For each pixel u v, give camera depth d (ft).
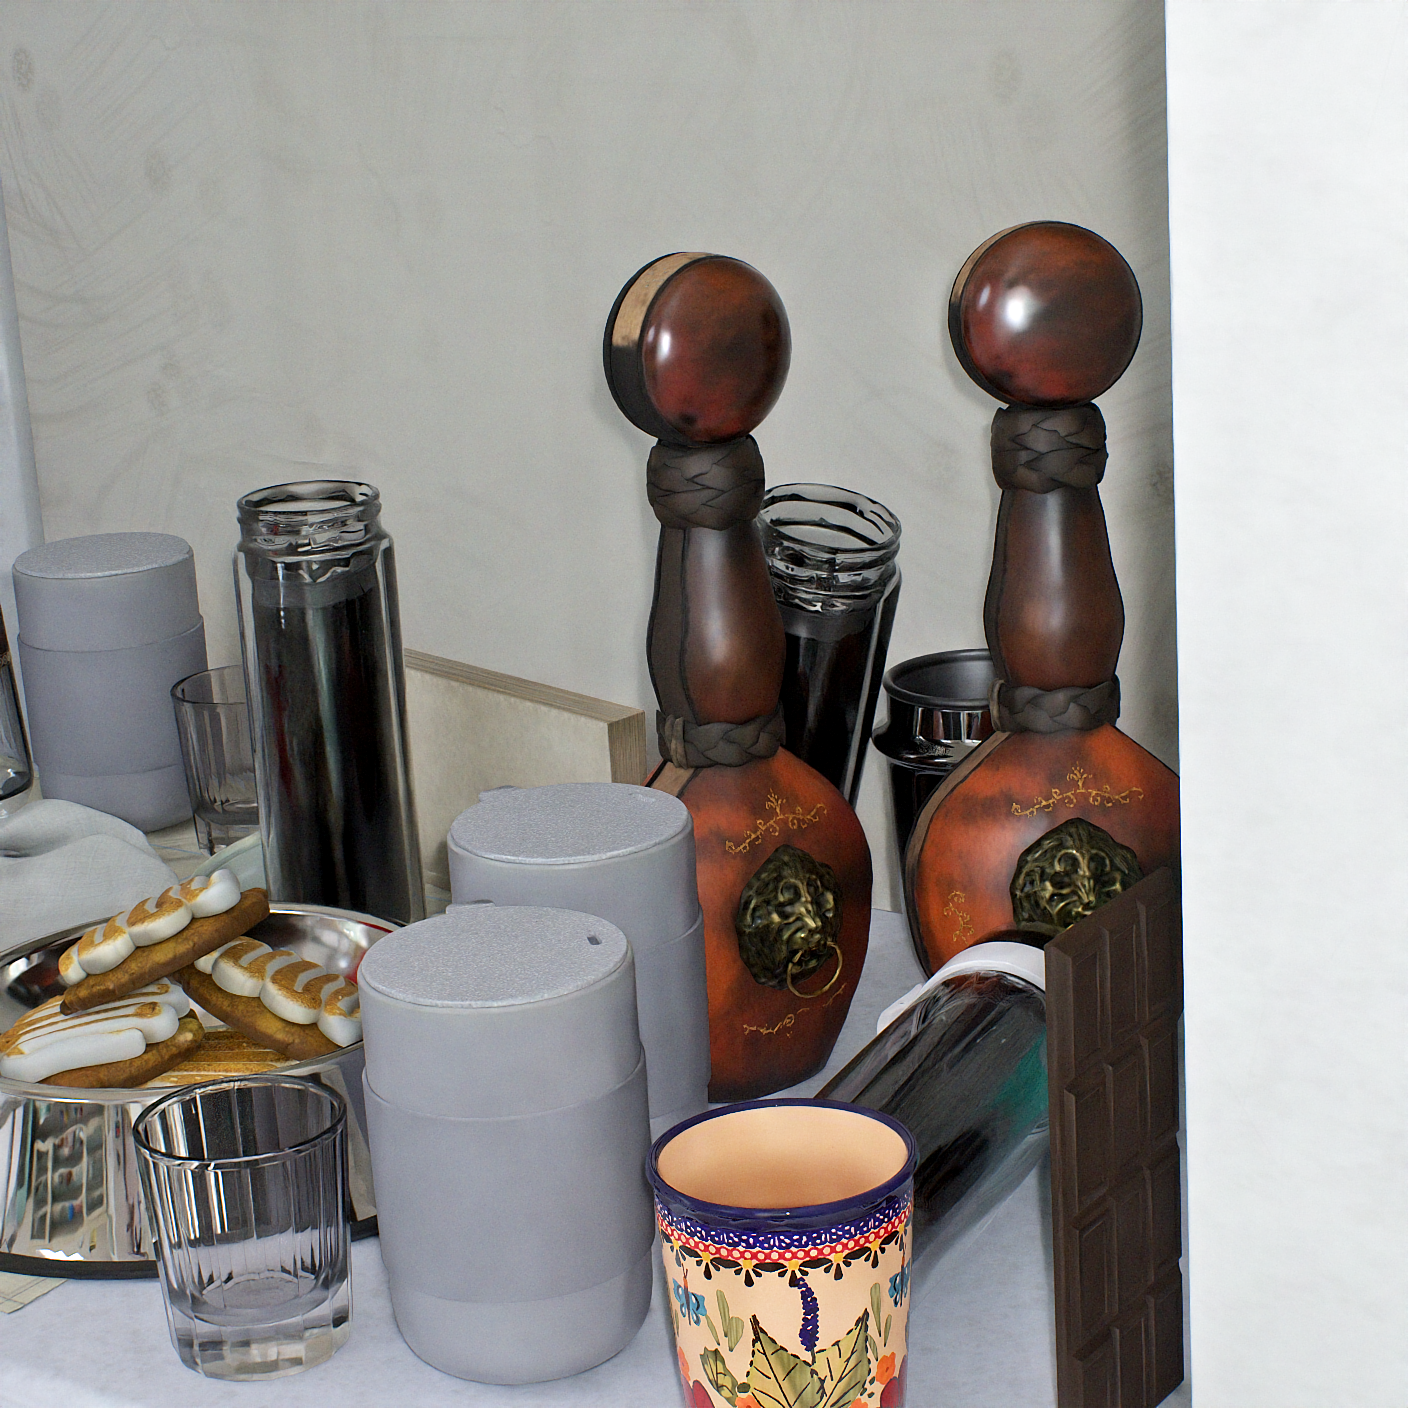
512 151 5.149
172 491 5.781
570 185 5.102
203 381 5.666
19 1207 3.787
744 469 3.933
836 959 4.109
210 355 5.640
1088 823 3.983
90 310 5.777
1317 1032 2.417
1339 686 2.330
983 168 4.676
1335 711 2.337
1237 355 2.306
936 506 4.875
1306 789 2.367
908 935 4.383
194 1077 3.998
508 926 3.462
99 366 5.802
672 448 3.943
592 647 5.327
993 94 4.635
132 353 5.746
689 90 4.928
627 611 5.266
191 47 5.476
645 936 3.718
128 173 5.636
